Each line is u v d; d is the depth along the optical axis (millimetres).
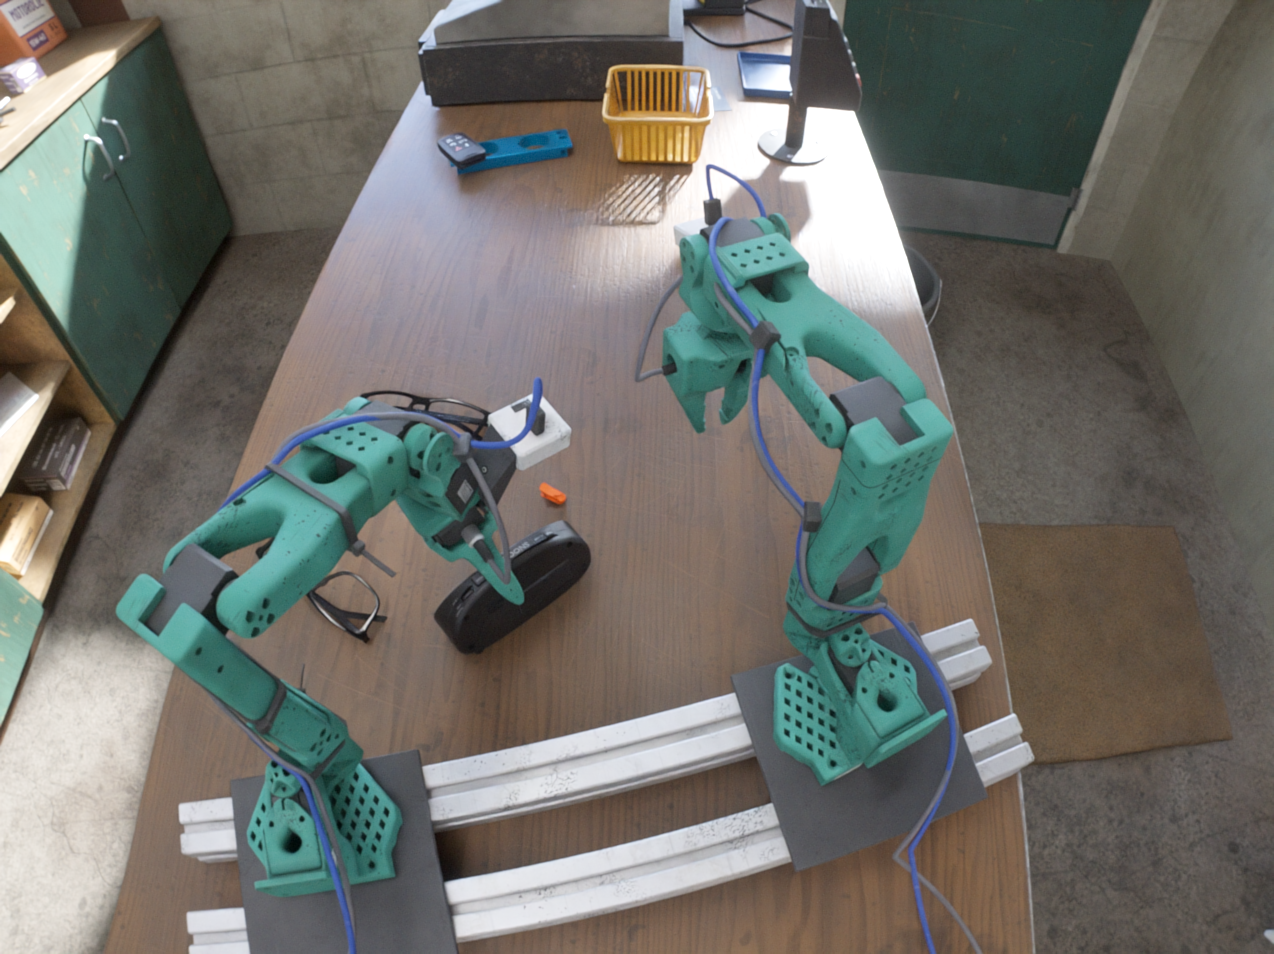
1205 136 1762
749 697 530
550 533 585
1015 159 2138
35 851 1296
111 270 1780
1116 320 2216
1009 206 2292
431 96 1095
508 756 513
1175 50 1734
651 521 670
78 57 1617
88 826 1338
